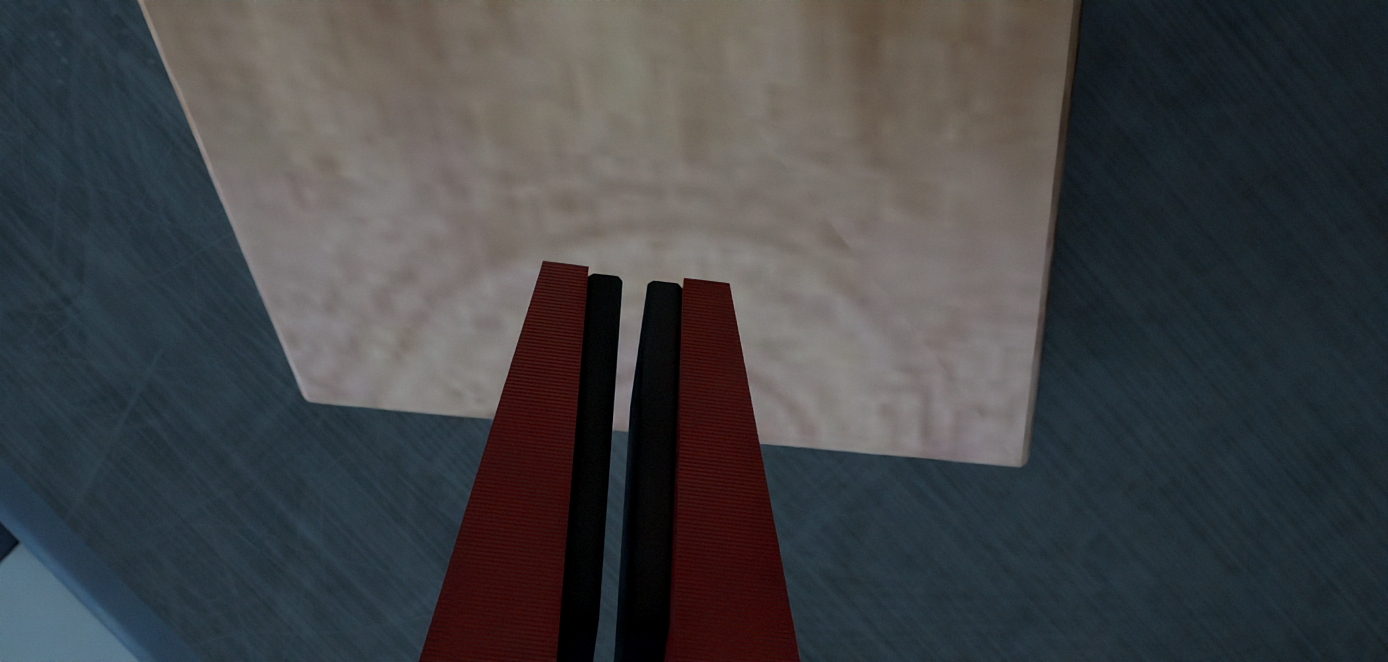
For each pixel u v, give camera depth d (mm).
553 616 151
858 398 462
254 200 424
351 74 387
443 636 148
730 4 360
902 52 366
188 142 481
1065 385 480
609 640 508
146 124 481
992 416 462
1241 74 457
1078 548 491
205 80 393
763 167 397
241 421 500
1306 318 471
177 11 377
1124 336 476
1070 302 475
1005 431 467
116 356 498
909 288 425
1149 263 471
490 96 388
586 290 180
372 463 500
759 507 162
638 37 370
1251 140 461
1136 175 465
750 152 394
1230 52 456
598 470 166
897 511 492
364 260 437
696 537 159
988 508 490
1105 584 493
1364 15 451
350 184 416
